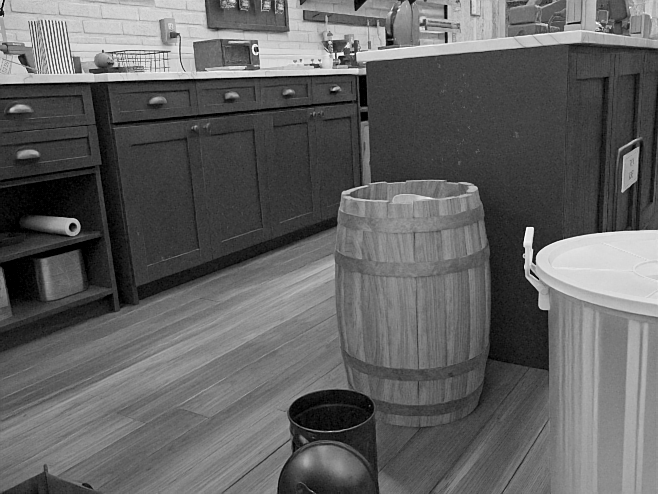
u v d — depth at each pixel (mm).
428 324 1484
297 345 2128
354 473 1170
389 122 1938
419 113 1877
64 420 1726
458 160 1843
